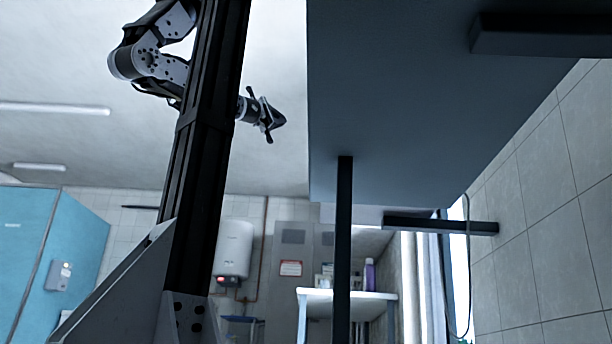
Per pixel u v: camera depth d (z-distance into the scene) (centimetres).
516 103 64.8
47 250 415.4
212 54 63.7
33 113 398.0
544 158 91.0
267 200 547.1
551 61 56.0
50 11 279.0
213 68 64.4
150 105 373.2
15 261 402.9
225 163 60.3
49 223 416.7
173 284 51.6
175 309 48.6
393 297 239.6
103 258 521.7
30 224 417.2
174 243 52.0
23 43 309.7
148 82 80.2
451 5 48.6
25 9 279.7
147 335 47.1
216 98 62.2
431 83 61.6
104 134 426.8
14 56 323.9
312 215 542.0
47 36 300.8
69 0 269.2
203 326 50.8
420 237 236.2
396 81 61.6
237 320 465.1
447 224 112.1
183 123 61.3
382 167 87.3
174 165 59.1
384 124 72.3
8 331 378.7
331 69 60.0
